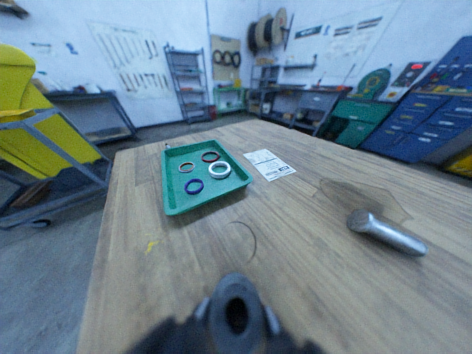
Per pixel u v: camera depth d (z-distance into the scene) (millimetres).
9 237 911
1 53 811
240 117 3802
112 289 132
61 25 1575
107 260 154
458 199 231
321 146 417
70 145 1247
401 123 1597
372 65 1834
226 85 3267
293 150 393
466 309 118
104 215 205
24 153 1005
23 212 823
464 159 1394
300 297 128
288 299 126
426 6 1346
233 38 2865
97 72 1982
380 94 1808
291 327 112
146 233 181
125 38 1920
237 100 4012
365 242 171
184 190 247
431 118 1403
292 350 69
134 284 136
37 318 598
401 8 1470
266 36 2594
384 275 141
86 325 112
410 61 1566
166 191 213
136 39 2006
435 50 1406
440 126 1375
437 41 1376
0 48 803
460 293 127
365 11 1682
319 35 2167
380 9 1582
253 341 88
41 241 892
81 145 1322
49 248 855
